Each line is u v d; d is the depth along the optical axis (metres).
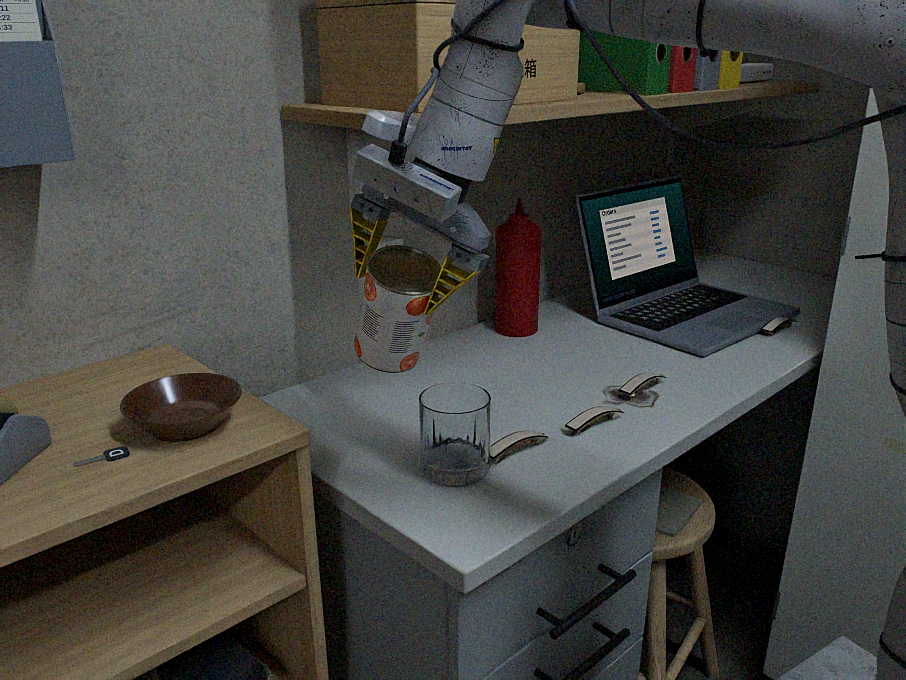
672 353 1.289
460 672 0.841
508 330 1.360
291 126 1.064
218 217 1.025
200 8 0.935
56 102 0.758
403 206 0.711
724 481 2.006
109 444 0.762
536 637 0.941
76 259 0.913
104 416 0.819
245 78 0.999
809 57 0.523
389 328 0.754
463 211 0.697
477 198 1.351
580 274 1.620
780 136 1.715
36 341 0.905
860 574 1.290
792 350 1.298
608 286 1.433
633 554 1.057
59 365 0.931
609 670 1.104
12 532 0.624
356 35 0.951
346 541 0.944
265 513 0.889
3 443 0.690
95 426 0.798
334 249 1.169
